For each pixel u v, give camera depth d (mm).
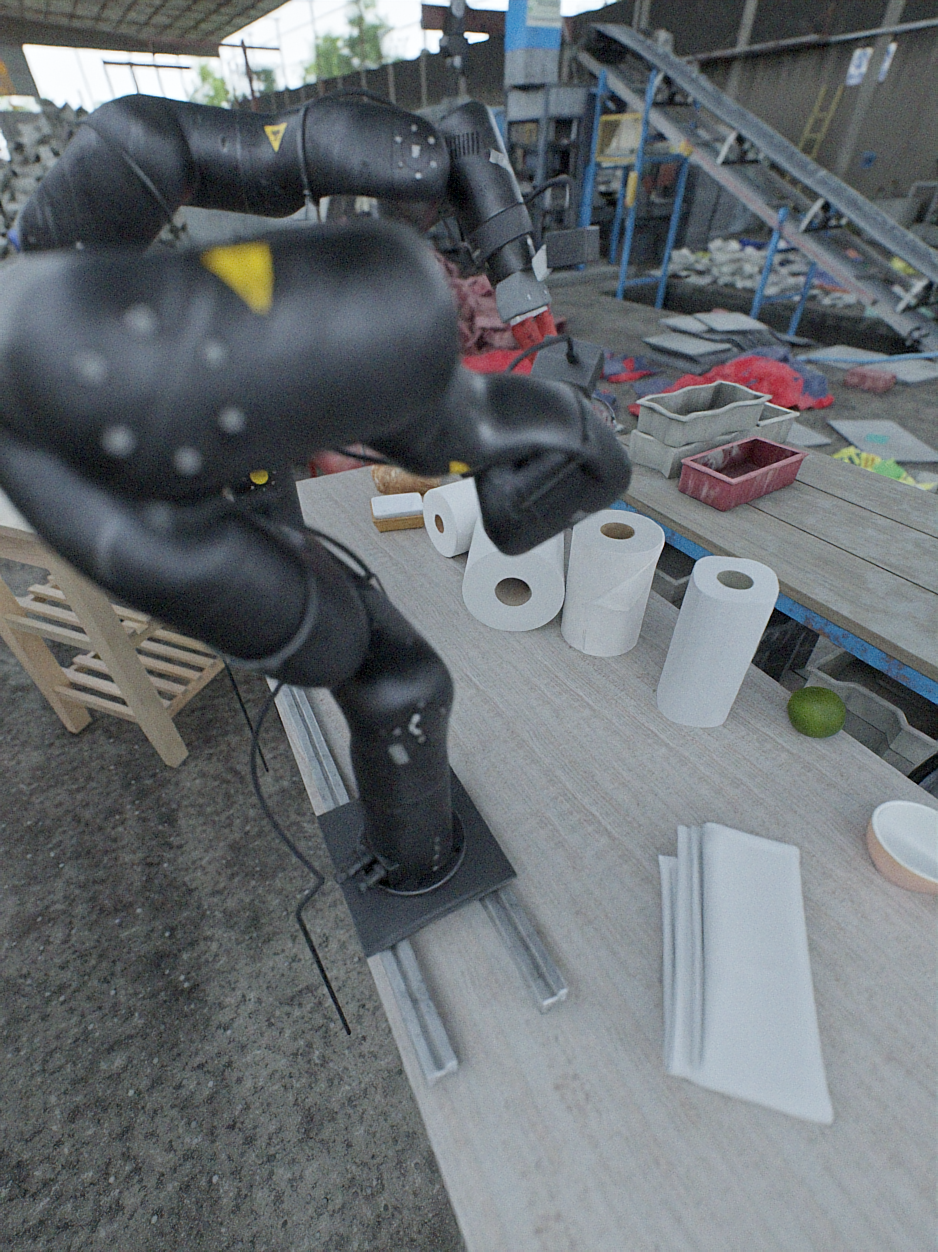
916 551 964
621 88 6787
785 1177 478
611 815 730
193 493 236
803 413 4063
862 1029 555
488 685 911
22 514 289
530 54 6584
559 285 7932
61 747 1848
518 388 405
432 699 449
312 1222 1030
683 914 594
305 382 235
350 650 395
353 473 1527
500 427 394
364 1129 1121
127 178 533
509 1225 458
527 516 497
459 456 392
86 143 520
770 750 806
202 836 1599
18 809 1677
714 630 727
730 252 8516
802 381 4224
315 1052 1215
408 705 438
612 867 677
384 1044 1223
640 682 912
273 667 353
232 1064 1203
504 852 693
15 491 284
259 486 822
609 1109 510
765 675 921
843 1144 493
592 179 7474
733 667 759
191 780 1742
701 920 589
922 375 4520
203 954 1365
